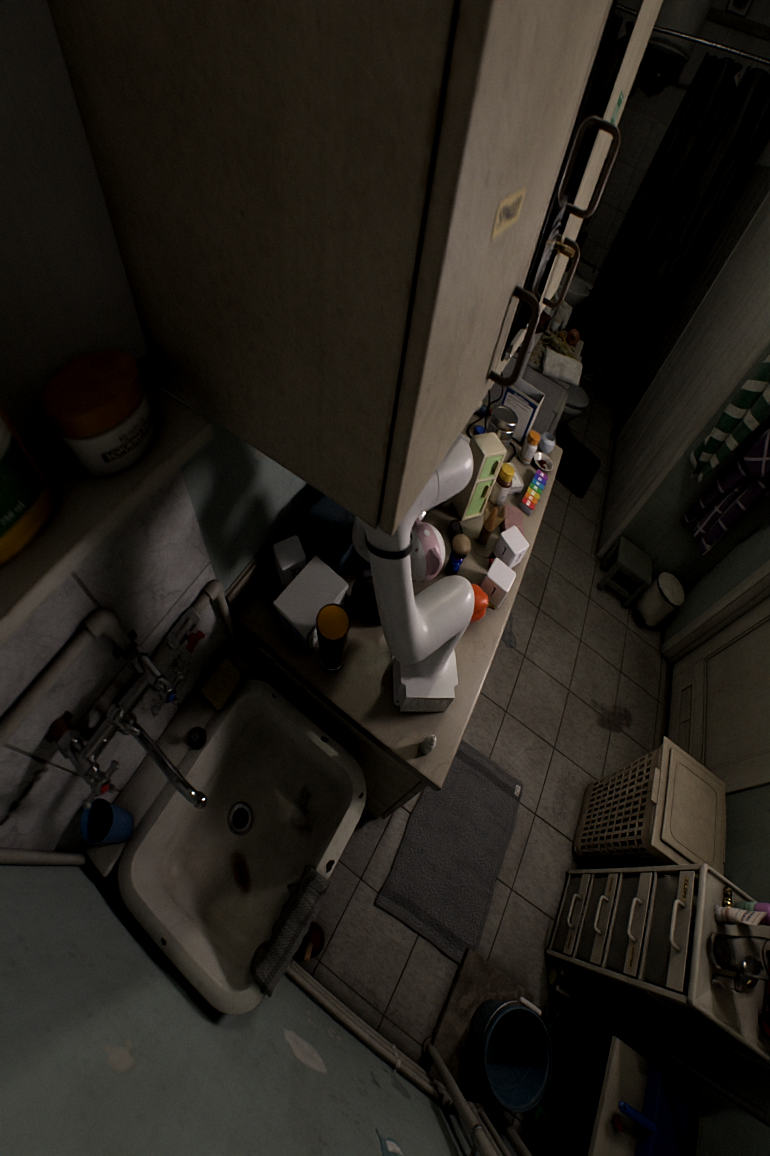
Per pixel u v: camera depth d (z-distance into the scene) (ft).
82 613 1.510
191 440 1.177
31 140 0.719
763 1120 1.776
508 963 4.158
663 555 6.580
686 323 7.260
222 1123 1.299
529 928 4.367
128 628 1.828
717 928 2.494
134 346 1.250
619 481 8.047
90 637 1.523
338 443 1.046
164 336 1.187
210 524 2.167
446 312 0.726
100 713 1.855
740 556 5.364
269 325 0.908
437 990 3.962
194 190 0.756
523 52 0.475
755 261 4.859
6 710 1.304
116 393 0.935
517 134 0.609
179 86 0.611
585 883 4.187
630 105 7.929
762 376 3.929
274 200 0.680
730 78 5.574
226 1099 1.435
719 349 5.141
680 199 7.230
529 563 7.216
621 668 6.400
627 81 1.487
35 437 1.063
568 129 0.911
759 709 4.178
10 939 1.219
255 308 0.896
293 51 0.488
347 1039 3.059
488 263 0.821
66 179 0.822
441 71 0.422
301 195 0.646
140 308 1.163
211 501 2.086
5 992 1.033
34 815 1.638
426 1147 2.204
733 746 4.366
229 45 0.523
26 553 0.900
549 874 4.704
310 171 0.607
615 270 8.978
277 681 3.193
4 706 1.290
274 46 0.495
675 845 3.311
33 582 0.865
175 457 1.145
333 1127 1.781
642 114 7.888
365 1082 2.527
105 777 1.518
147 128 0.707
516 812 5.040
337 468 1.114
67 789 1.808
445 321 0.745
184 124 0.660
